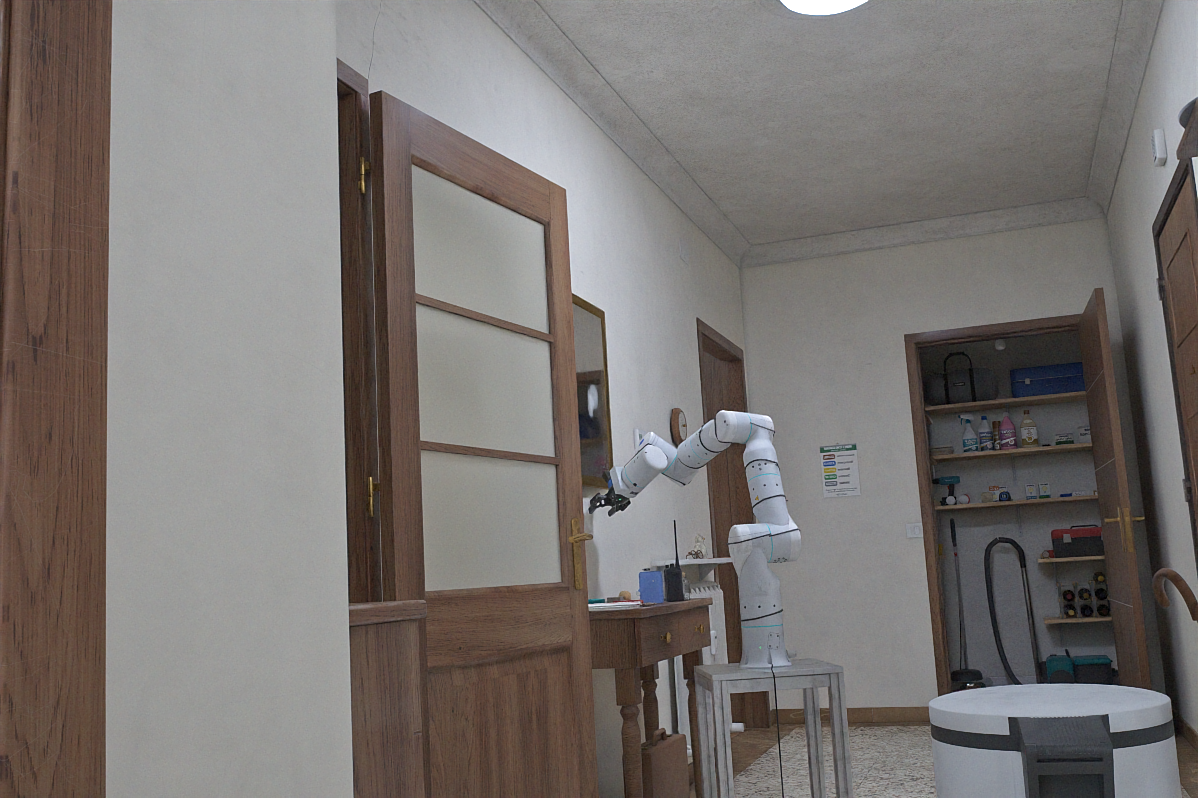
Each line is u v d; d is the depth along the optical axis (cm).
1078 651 741.3
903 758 521.6
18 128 58.7
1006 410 774.3
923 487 646.5
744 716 669.8
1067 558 720.1
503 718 295.0
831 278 679.8
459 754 276.4
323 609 81.2
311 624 79.7
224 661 70.6
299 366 81.5
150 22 70.1
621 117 477.7
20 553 56.0
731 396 673.3
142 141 68.4
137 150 67.9
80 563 59.3
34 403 57.6
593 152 455.2
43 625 56.6
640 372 484.3
